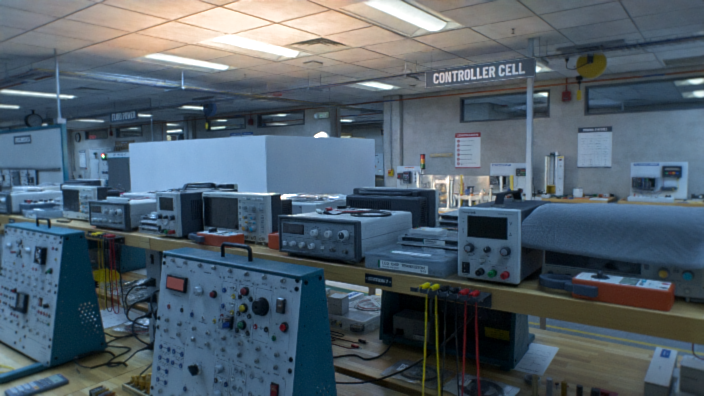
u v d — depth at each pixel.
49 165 5.318
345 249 1.223
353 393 1.506
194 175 4.020
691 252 0.853
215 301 1.213
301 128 10.791
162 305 1.341
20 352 1.874
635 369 1.643
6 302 1.956
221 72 6.579
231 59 5.738
